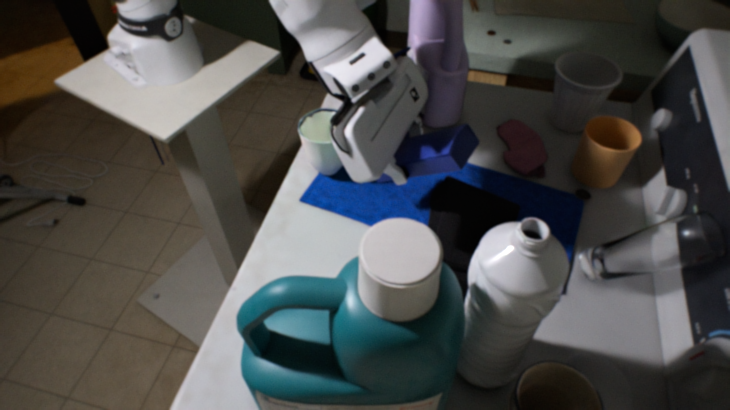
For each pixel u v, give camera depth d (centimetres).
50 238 189.7
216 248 155.2
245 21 237.0
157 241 188.0
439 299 40.9
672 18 106.4
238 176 209.2
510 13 114.1
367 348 40.0
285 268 70.6
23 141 225.5
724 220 59.0
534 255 42.4
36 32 285.3
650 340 62.8
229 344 63.4
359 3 63.7
